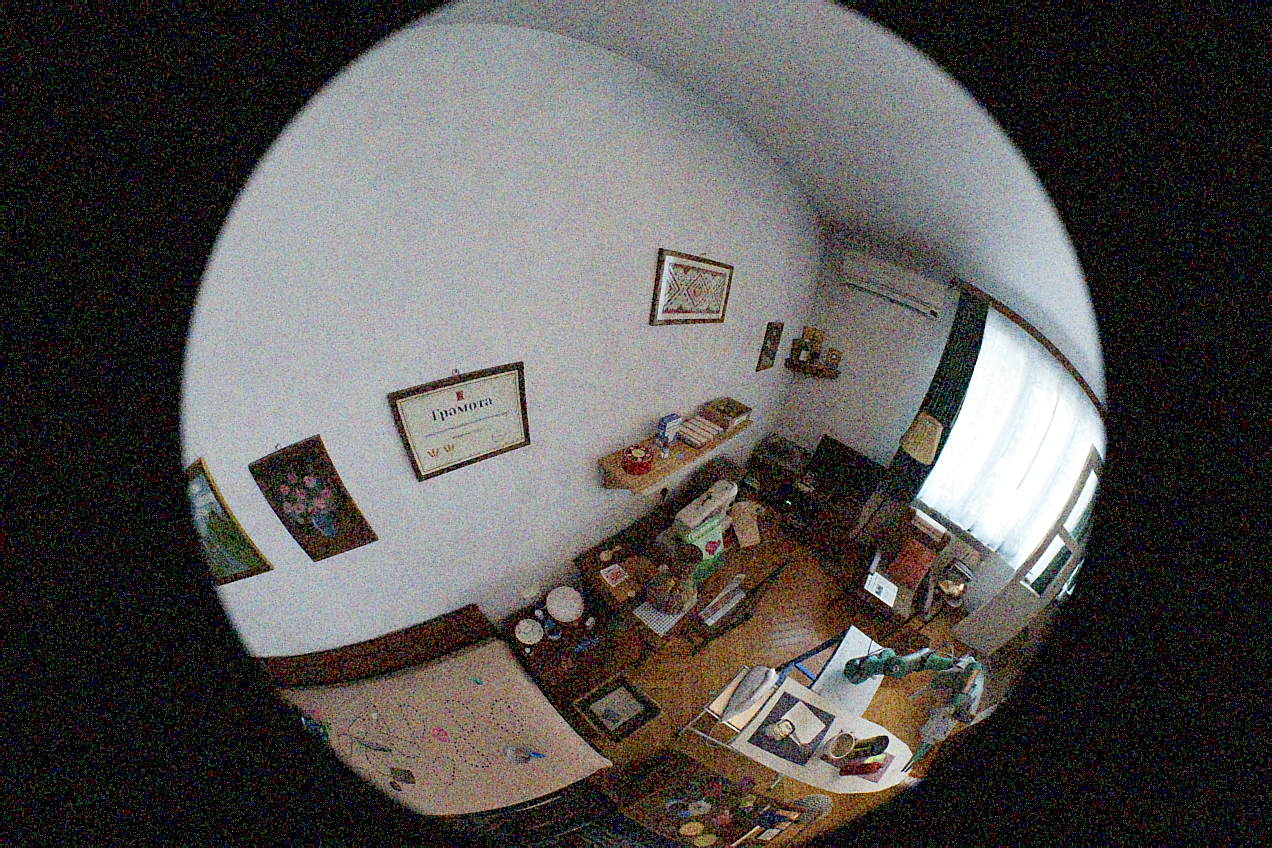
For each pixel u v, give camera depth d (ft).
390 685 1.505
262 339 0.513
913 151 0.962
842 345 6.161
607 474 3.430
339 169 0.446
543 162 1.380
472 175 1.139
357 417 1.296
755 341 4.755
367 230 0.862
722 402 4.650
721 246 3.031
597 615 5.007
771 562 6.518
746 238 3.280
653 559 3.980
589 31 0.580
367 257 0.953
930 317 3.826
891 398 5.453
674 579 2.786
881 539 4.921
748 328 4.370
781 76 0.902
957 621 3.186
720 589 3.569
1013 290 1.558
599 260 2.133
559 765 1.397
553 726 1.959
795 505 7.039
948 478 4.024
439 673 2.115
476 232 1.391
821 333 6.424
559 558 3.661
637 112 1.481
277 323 0.591
